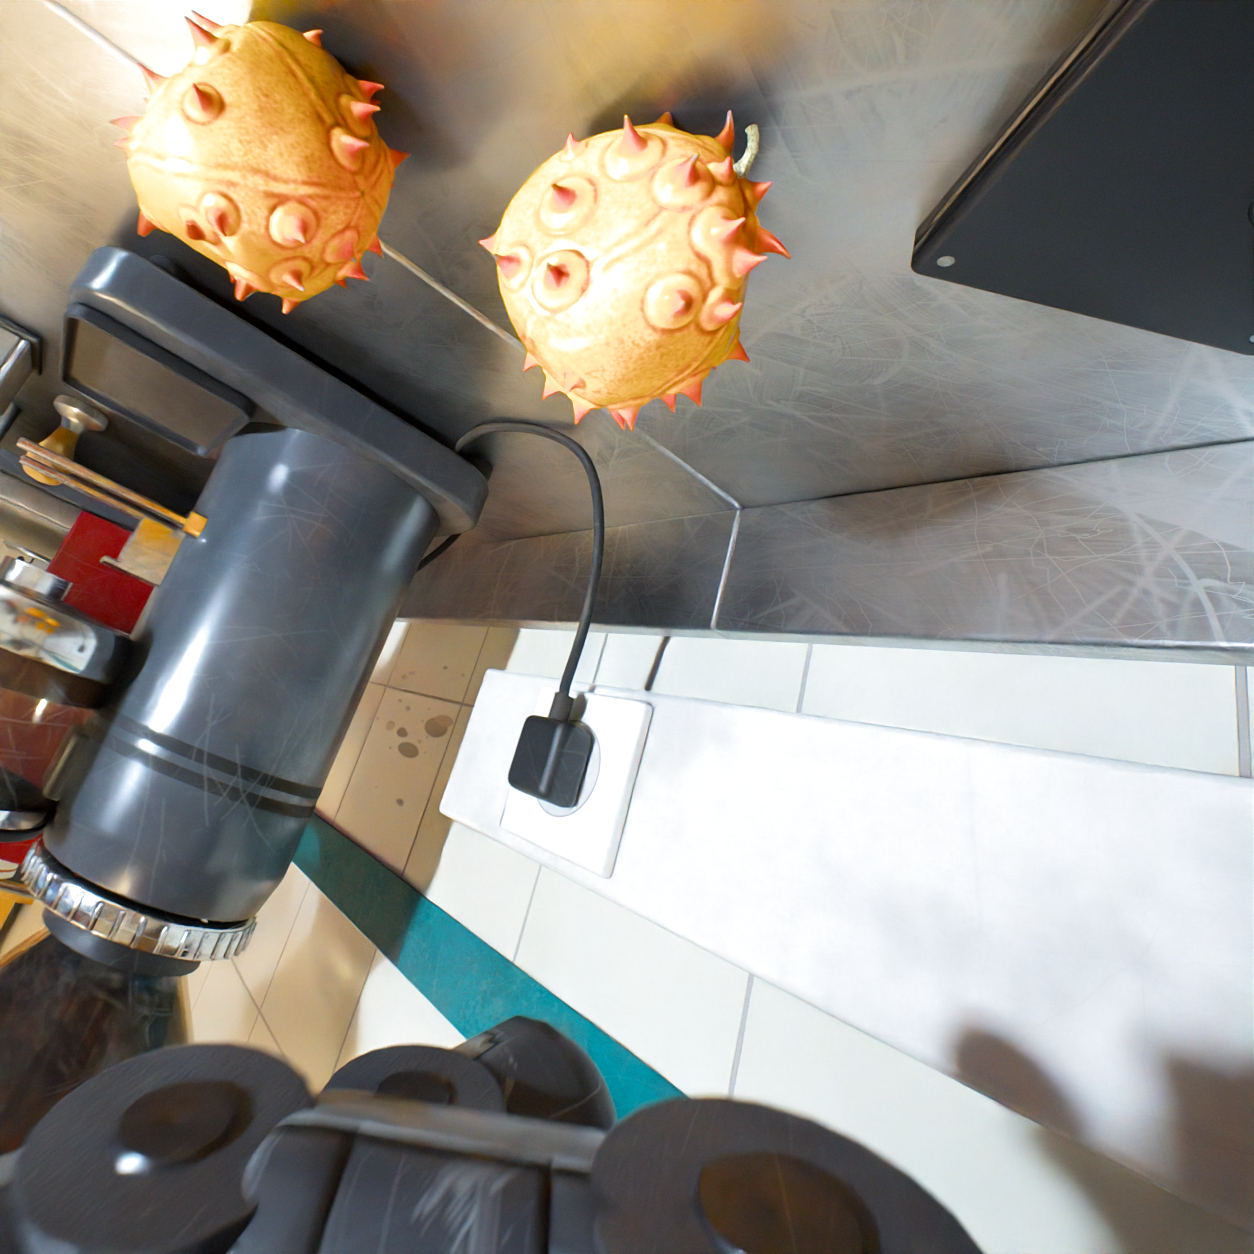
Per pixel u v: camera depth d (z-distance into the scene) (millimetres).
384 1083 98
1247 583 230
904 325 259
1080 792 208
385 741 672
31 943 1483
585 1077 105
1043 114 168
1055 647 268
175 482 927
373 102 254
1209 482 251
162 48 271
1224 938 174
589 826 340
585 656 498
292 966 613
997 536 300
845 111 199
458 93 240
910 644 315
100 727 411
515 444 463
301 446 453
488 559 651
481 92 237
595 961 374
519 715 440
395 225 313
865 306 258
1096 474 281
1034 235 193
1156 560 252
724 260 188
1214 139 159
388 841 586
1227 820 182
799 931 252
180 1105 54
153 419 543
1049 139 171
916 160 204
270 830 409
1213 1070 165
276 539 433
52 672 383
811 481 374
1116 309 204
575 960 384
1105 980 186
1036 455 294
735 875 280
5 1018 367
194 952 383
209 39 206
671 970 338
